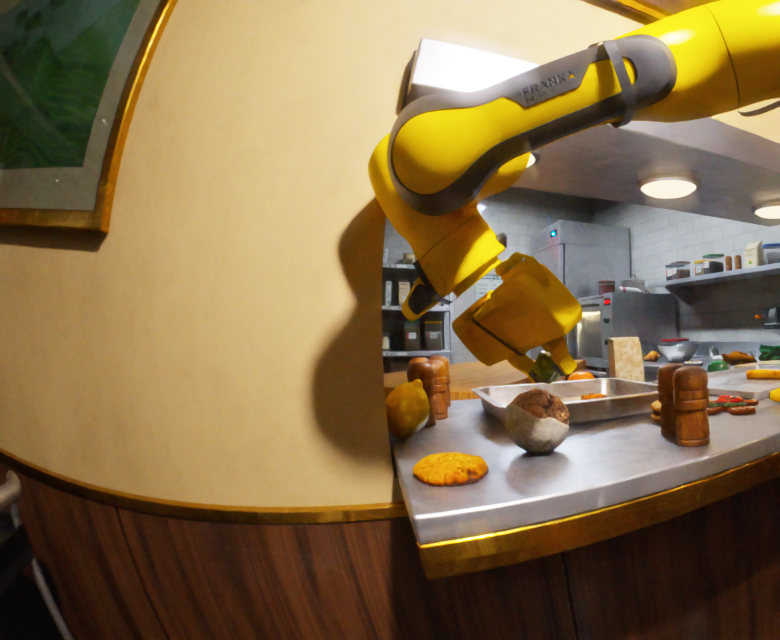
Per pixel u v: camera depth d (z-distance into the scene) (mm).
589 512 386
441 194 312
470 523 308
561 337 459
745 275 2699
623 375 988
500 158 321
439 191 310
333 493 360
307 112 383
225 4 274
